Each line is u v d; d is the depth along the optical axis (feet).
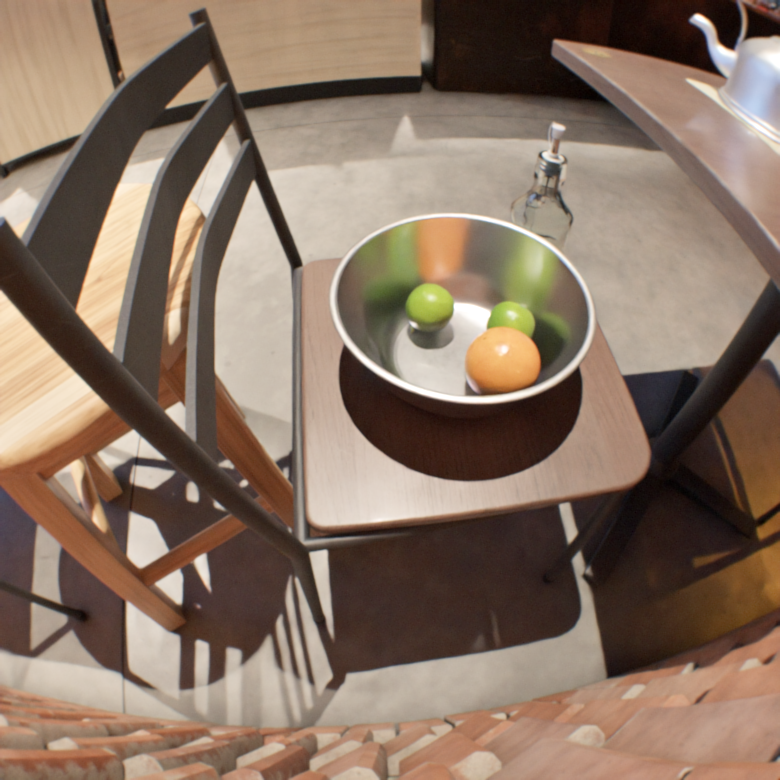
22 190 6.059
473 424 1.675
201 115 1.279
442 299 1.751
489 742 1.235
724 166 1.005
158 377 0.891
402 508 1.511
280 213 1.995
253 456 2.062
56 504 1.518
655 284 4.168
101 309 1.356
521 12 5.560
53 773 0.525
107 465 3.243
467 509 1.501
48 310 0.544
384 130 5.941
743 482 2.966
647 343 3.750
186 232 1.519
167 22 5.156
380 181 5.152
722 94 1.362
